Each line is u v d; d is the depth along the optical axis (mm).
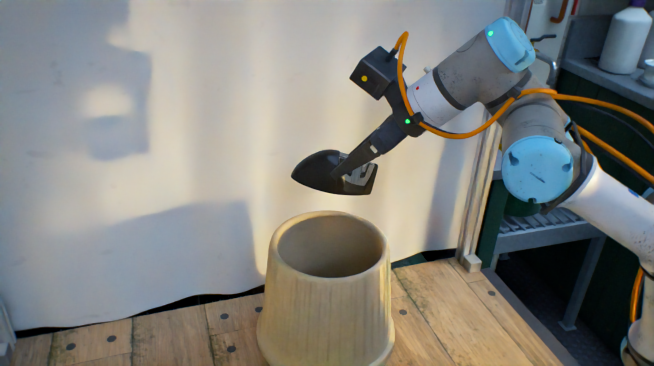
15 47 715
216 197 933
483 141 1018
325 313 757
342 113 928
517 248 1672
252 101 858
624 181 1761
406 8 867
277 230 836
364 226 877
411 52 907
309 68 861
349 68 891
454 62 589
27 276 896
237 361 900
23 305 921
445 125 1023
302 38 835
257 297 1038
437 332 974
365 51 893
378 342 831
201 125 865
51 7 700
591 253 1826
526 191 495
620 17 1748
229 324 973
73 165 811
